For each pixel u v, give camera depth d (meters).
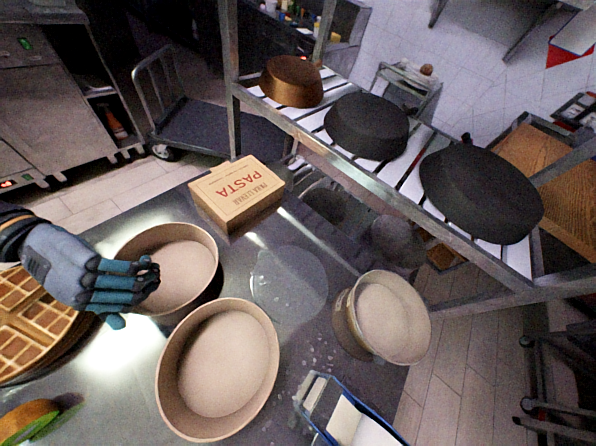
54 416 0.267
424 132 0.641
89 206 1.323
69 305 0.230
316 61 0.723
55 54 0.967
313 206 0.790
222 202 0.458
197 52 2.987
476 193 0.399
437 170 0.437
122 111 1.398
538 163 0.911
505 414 1.180
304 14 1.937
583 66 1.344
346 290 0.469
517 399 1.241
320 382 0.329
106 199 1.377
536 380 1.335
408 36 1.785
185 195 0.517
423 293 1.518
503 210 0.388
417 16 1.683
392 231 0.759
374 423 0.276
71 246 0.225
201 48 2.459
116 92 1.235
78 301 0.229
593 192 0.864
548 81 1.463
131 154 1.642
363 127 0.455
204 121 1.638
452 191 0.405
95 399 0.289
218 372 0.328
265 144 1.645
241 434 0.302
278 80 0.508
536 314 1.646
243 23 1.921
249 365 0.342
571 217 0.695
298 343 0.386
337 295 0.457
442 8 1.574
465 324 1.451
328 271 0.486
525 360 1.398
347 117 0.467
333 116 0.487
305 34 1.643
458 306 0.489
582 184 0.887
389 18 1.795
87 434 0.270
